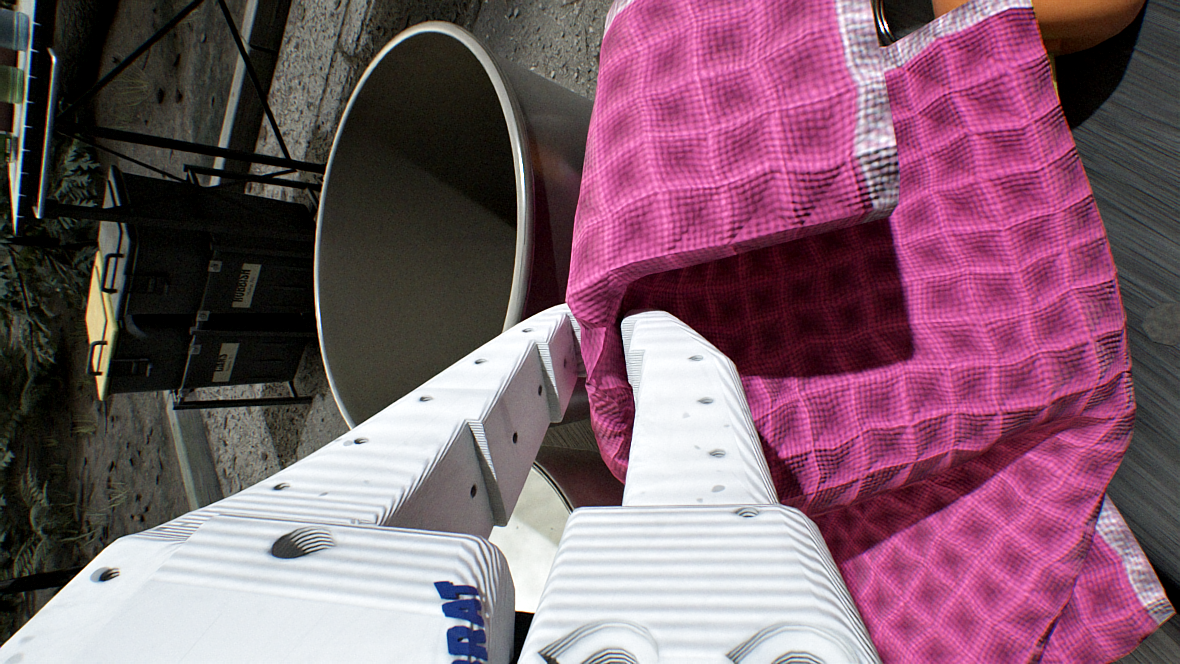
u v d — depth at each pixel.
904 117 0.139
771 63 0.096
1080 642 0.145
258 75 2.772
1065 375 0.128
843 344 0.135
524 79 0.137
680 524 0.051
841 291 0.138
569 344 0.111
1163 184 0.145
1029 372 0.129
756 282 0.138
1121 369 0.132
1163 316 0.144
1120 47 0.151
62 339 6.000
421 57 0.160
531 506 0.233
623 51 0.107
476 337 0.204
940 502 0.159
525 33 1.588
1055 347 0.128
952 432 0.132
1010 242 0.129
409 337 0.193
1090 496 0.141
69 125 1.921
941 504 0.159
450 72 0.166
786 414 0.131
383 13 2.108
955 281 0.132
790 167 0.094
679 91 0.099
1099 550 0.146
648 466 0.074
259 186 2.880
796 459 0.131
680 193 0.097
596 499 0.178
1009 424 0.131
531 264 0.120
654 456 0.075
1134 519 0.147
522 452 0.098
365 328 0.188
